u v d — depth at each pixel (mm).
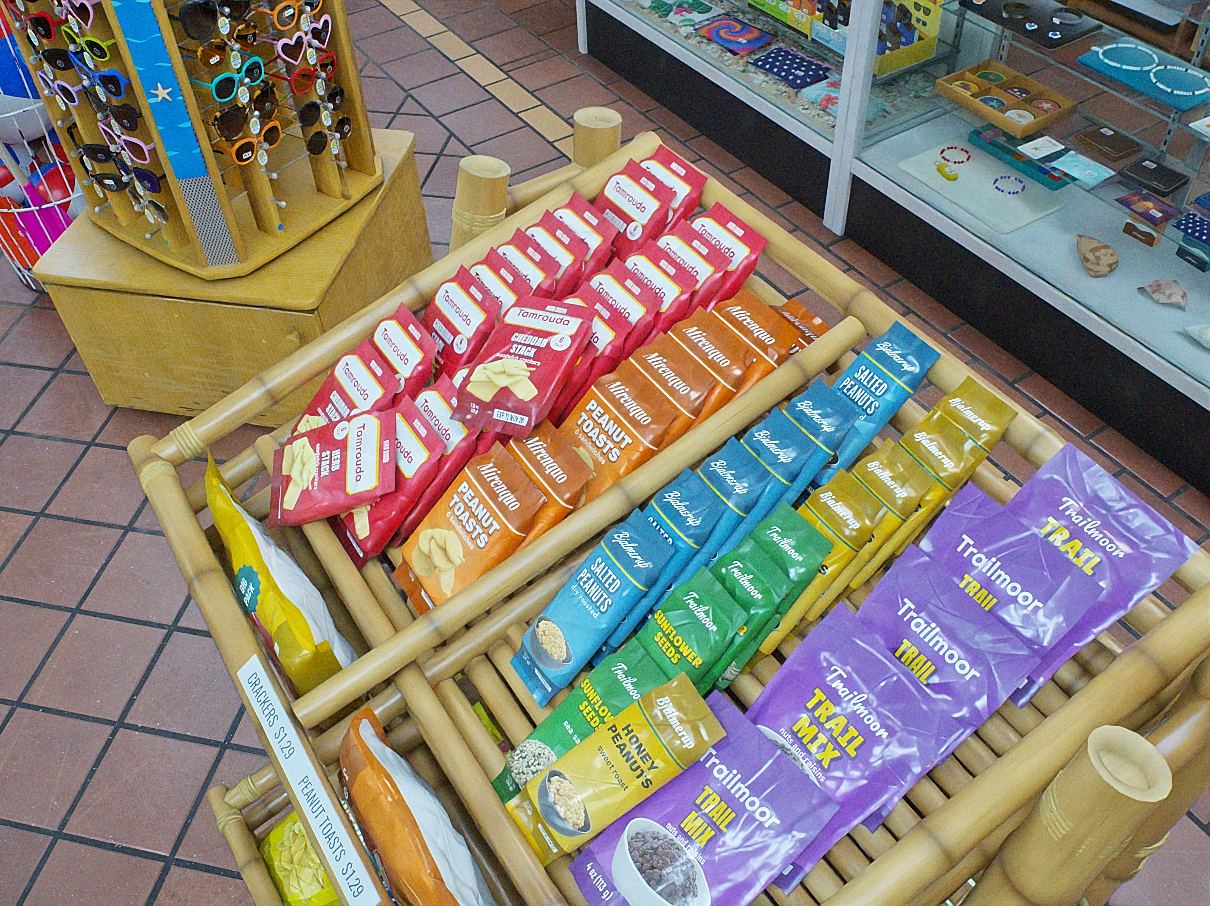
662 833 735
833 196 2694
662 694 754
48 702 1901
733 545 858
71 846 1718
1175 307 2170
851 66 2440
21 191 2610
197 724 1862
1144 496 2128
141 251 2136
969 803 666
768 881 704
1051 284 2231
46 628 2010
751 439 862
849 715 722
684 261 1006
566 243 1043
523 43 3523
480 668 890
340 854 737
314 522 974
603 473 917
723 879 708
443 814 777
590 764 756
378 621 897
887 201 2553
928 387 2362
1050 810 649
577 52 3466
